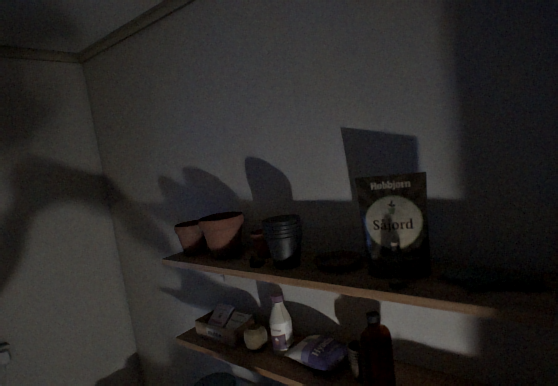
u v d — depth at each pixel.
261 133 1.245
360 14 0.966
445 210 0.924
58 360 1.792
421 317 1.013
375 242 0.900
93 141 1.936
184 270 1.667
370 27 0.956
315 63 1.073
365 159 1.031
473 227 0.891
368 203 0.908
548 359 0.843
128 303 2.057
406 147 0.955
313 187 1.155
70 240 1.843
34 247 1.724
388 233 0.882
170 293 1.773
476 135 0.851
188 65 1.406
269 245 1.064
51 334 1.771
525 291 0.739
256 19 1.173
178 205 1.606
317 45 1.058
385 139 0.985
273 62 1.163
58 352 1.792
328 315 1.210
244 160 1.316
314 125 1.112
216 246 1.236
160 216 1.707
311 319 1.258
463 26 0.828
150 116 1.615
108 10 1.421
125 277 2.024
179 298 1.733
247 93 1.251
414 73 0.910
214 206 1.461
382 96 0.969
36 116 1.740
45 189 1.763
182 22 1.384
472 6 0.811
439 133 0.900
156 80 1.543
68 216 1.838
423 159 0.934
